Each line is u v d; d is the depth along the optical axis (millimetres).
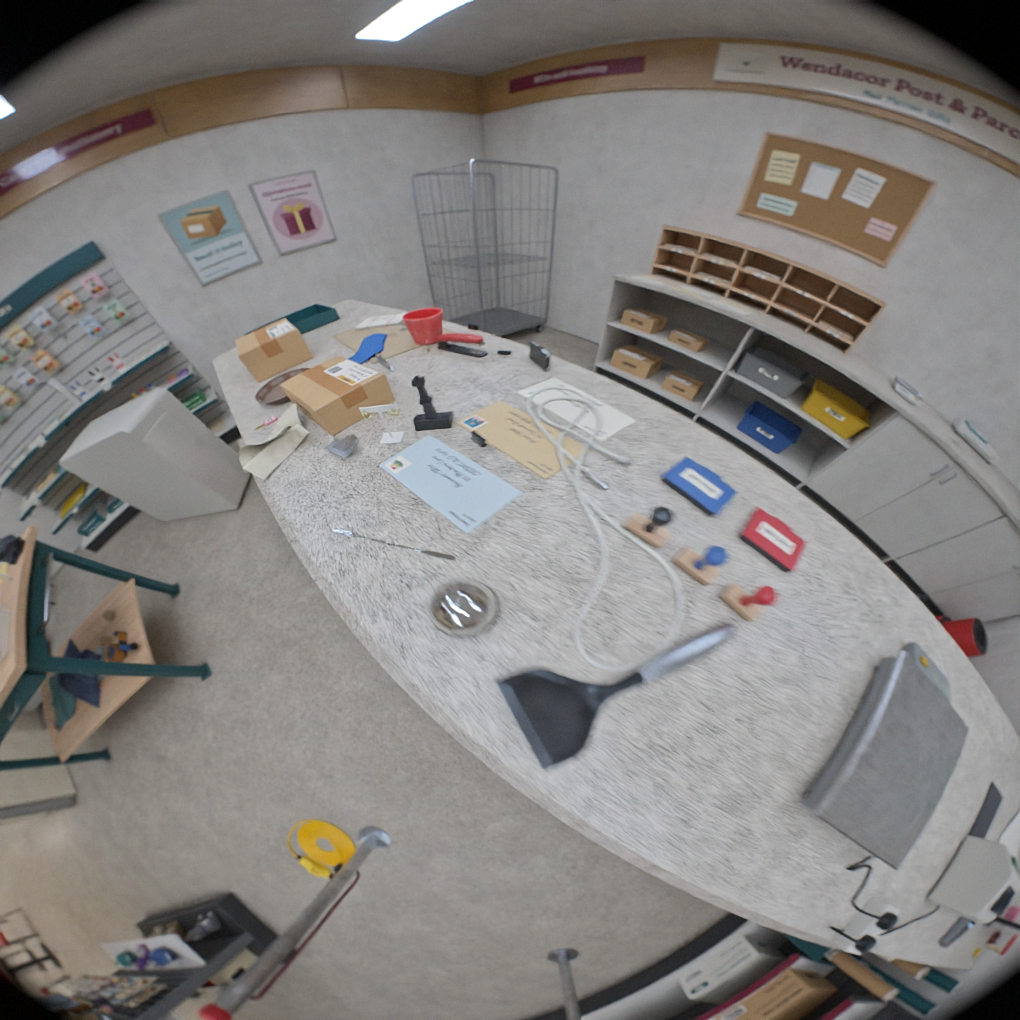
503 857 698
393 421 538
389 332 769
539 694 297
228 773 804
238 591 1277
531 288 2309
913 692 206
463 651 338
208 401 1542
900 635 297
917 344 682
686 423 532
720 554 317
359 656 1143
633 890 565
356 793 834
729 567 381
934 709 182
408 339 728
